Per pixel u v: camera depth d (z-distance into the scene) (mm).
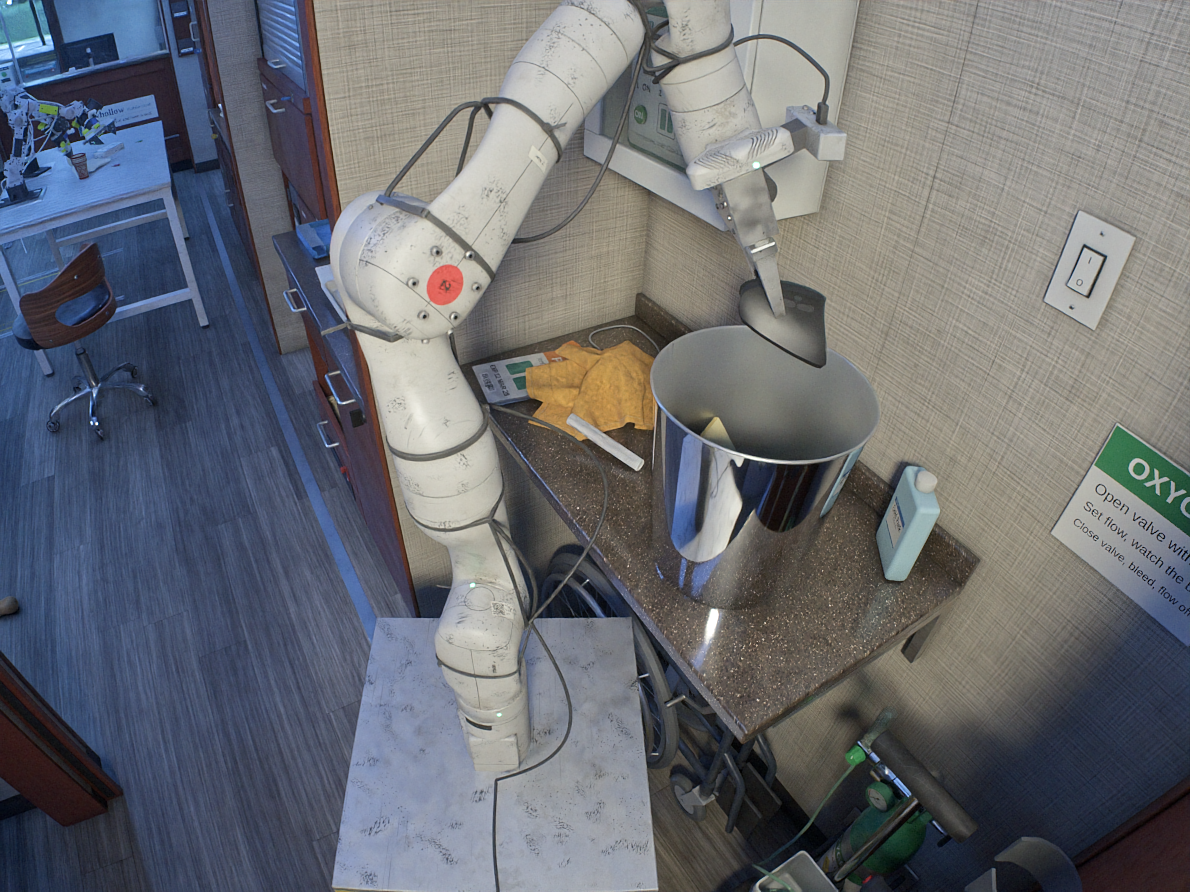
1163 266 596
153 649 1908
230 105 2371
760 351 924
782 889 1137
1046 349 748
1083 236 657
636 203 1324
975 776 1039
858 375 838
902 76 785
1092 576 773
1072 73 606
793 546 828
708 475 760
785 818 1620
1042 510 816
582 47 466
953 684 1035
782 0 735
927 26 728
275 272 2863
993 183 736
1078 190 650
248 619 2017
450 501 598
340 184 1012
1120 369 673
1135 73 551
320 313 1605
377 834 840
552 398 1218
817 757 1439
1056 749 880
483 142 456
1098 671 793
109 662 1858
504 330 1342
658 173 984
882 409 1007
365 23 888
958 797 1086
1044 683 876
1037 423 788
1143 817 719
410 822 856
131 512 2324
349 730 1769
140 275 3731
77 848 1433
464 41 975
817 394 909
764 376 943
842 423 878
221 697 1811
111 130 2757
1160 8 508
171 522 2299
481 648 713
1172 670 696
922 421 948
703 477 767
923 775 700
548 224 1251
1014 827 984
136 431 2666
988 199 750
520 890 796
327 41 876
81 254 2268
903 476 926
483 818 866
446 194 446
